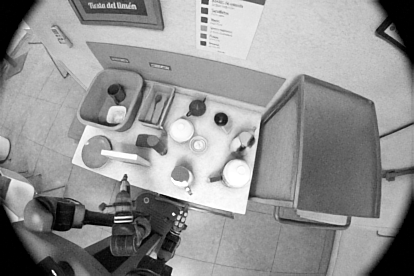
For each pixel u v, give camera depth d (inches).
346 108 22.08
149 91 37.18
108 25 24.88
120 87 36.82
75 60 36.88
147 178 34.11
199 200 33.20
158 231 52.54
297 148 20.27
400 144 27.29
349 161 19.41
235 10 18.85
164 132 36.42
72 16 23.21
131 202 20.45
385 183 29.30
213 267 57.58
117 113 38.06
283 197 21.58
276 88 30.84
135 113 37.48
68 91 79.68
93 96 35.30
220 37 23.49
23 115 73.93
